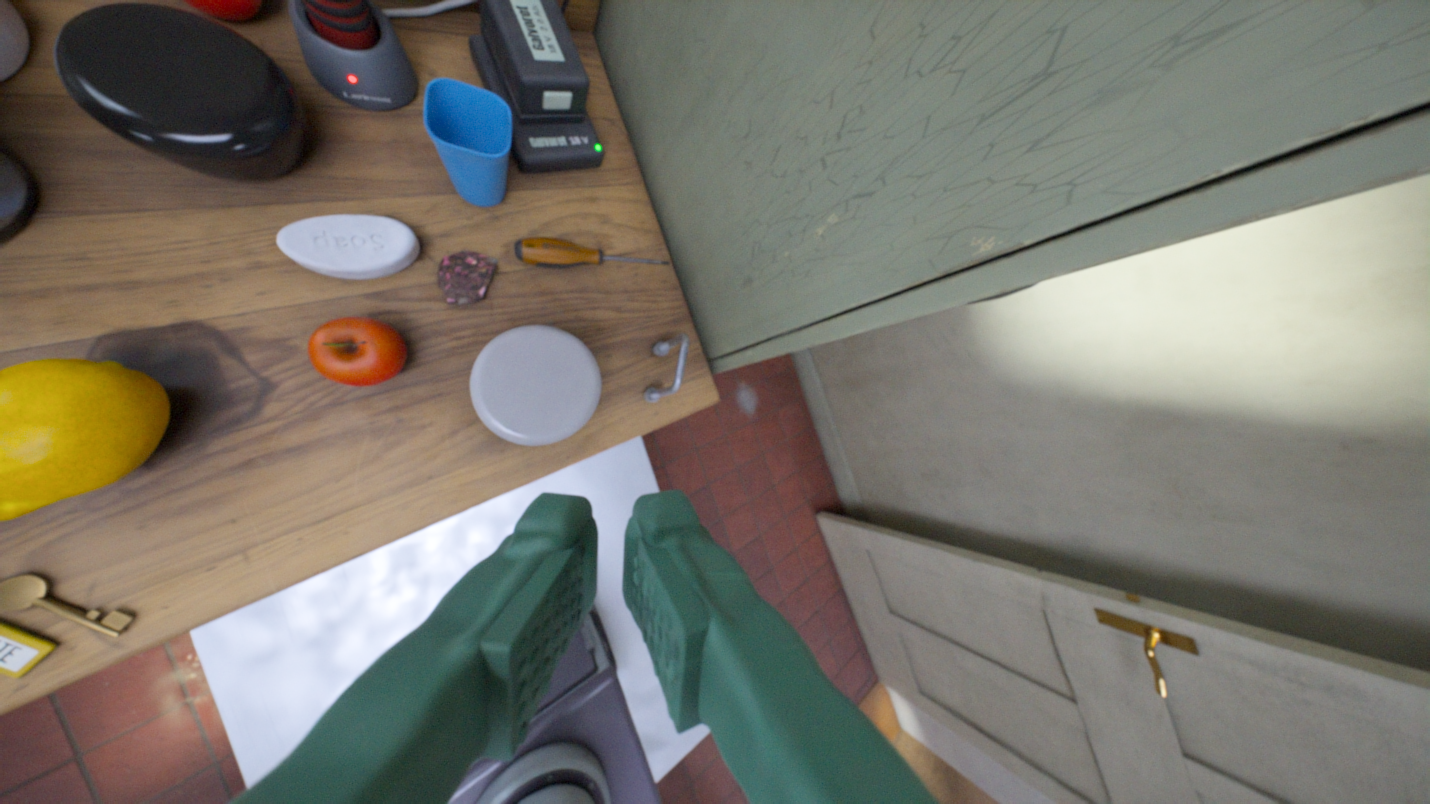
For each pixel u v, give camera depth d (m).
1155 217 0.154
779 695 0.052
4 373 0.200
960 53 0.187
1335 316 0.626
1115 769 0.979
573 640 0.421
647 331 0.457
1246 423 0.737
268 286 0.298
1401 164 0.112
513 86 0.356
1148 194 0.152
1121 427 0.892
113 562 0.243
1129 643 0.854
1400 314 0.581
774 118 0.293
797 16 0.251
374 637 0.428
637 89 0.443
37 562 0.229
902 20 0.203
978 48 0.181
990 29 0.175
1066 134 0.166
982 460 1.189
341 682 0.410
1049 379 0.979
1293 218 0.630
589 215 0.441
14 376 0.198
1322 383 0.655
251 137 0.263
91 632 0.235
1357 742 0.636
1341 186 0.120
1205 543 0.836
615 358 0.432
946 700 1.432
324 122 0.330
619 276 0.449
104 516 0.244
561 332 0.301
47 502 0.213
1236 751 0.773
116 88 0.231
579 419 0.297
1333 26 0.113
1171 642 0.786
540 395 0.285
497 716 0.056
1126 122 0.151
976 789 1.980
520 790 0.285
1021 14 0.166
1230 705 0.756
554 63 0.352
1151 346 0.811
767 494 1.593
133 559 0.247
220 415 0.276
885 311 0.267
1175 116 0.141
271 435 0.287
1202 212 0.144
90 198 0.259
